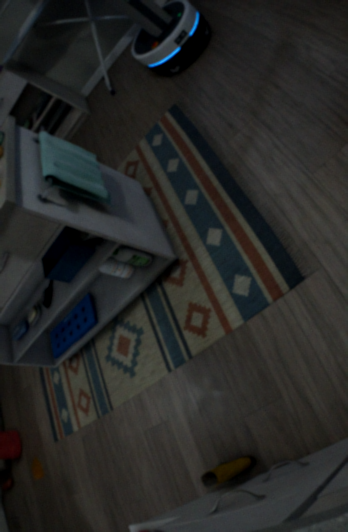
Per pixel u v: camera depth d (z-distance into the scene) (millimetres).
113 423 1749
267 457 1131
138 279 1671
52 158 1189
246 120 1550
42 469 2186
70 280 1537
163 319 1650
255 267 1357
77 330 1922
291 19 1462
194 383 1444
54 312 1603
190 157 1762
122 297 1728
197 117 1801
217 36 1844
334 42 1265
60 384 2188
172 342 1578
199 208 1640
